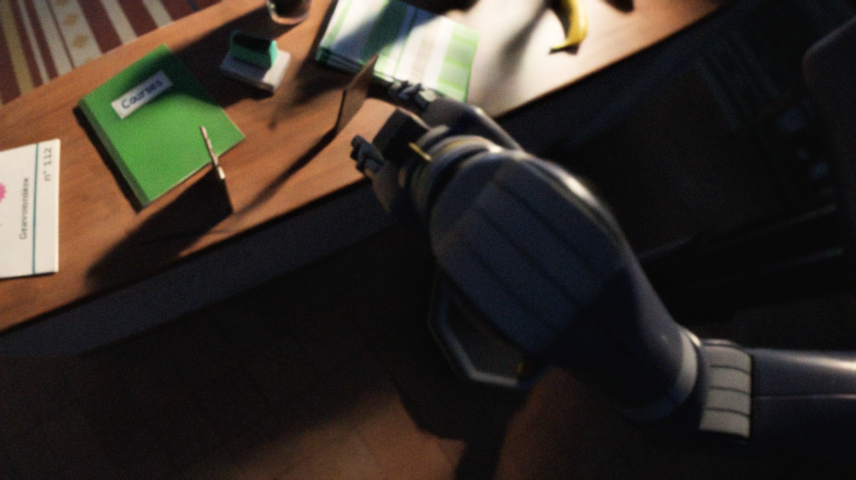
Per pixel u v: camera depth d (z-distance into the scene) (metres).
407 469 1.208
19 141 0.685
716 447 0.142
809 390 0.096
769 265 0.269
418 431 1.236
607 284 0.130
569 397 1.115
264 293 1.490
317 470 1.279
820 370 0.093
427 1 0.592
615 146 1.284
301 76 0.603
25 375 1.600
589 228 0.111
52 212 0.627
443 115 0.235
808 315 0.739
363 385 1.325
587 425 1.063
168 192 0.599
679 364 0.142
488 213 0.144
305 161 0.567
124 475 1.412
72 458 1.468
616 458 0.983
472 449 1.168
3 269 0.620
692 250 0.447
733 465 0.750
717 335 0.941
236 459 1.352
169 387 1.470
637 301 0.124
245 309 1.489
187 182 0.597
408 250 1.411
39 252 0.613
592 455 1.022
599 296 0.132
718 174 1.085
